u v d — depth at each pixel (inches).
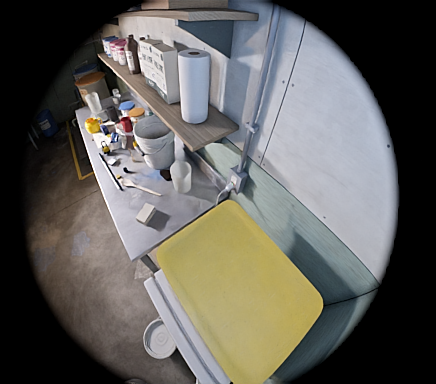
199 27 16.90
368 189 15.31
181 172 44.37
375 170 14.00
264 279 20.40
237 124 27.28
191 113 25.54
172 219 36.56
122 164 45.21
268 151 24.71
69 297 54.56
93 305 54.25
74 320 50.35
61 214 73.65
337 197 18.78
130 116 49.73
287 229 28.82
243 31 18.45
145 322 52.96
